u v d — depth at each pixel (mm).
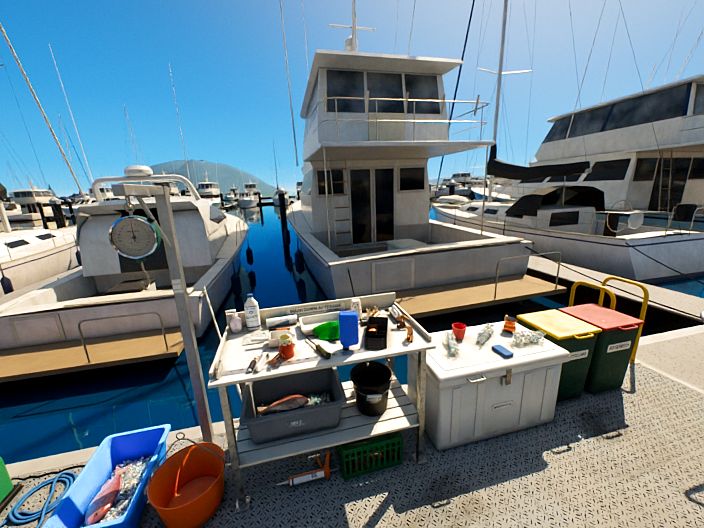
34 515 1664
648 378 2592
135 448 1973
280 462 1937
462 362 1943
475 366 1899
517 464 1851
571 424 2133
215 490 1607
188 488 1787
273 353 1650
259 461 1627
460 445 2011
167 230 1673
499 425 2041
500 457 1903
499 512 1587
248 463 1616
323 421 1783
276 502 1689
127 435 1953
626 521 1519
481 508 1610
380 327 1815
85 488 1673
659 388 2452
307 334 1823
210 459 1835
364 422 1861
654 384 2502
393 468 1861
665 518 1525
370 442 2049
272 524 1578
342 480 1799
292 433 1759
